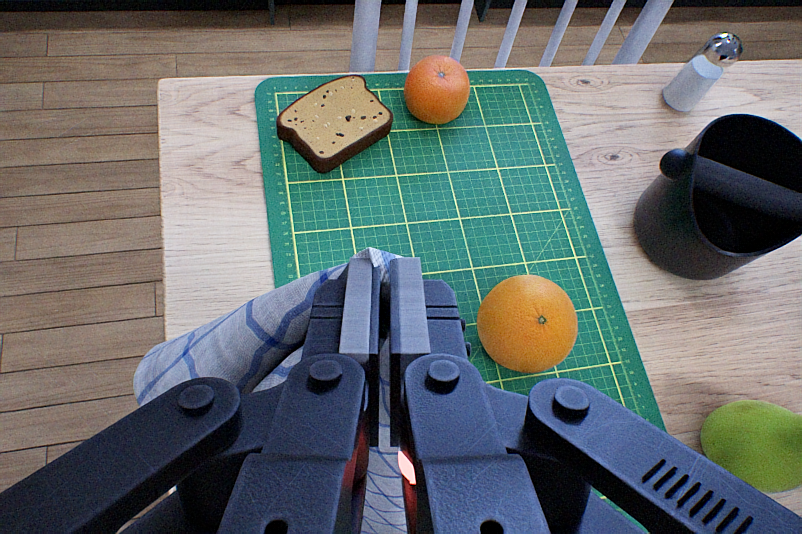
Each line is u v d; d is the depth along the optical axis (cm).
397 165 52.4
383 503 29.7
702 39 179.8
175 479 7.4
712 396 48.3
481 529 6.0
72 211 125.4
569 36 171.2
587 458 7.4
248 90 53.6
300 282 13.7
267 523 5.9
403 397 9.0
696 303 51.7
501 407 8.8
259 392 9.1
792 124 62.9
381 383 19.4
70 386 111.1
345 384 8.5
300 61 151.9
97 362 113.6
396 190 51.3
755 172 50.9
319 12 159.8
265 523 5.9
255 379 15.0
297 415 8.0
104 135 134.4
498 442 7.5
